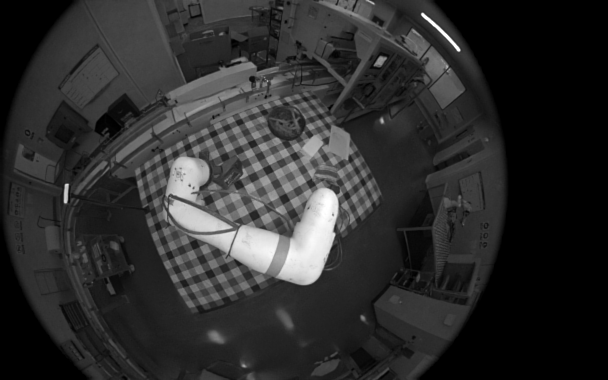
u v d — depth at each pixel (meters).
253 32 1.623
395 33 1.583
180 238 0.912
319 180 1.027
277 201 0.987
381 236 1.712
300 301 1.512
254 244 0.349
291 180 1.023
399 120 2.370
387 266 1.570
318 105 1.208
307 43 1.103
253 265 0.342
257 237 0.362
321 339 1.284
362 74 0.879
